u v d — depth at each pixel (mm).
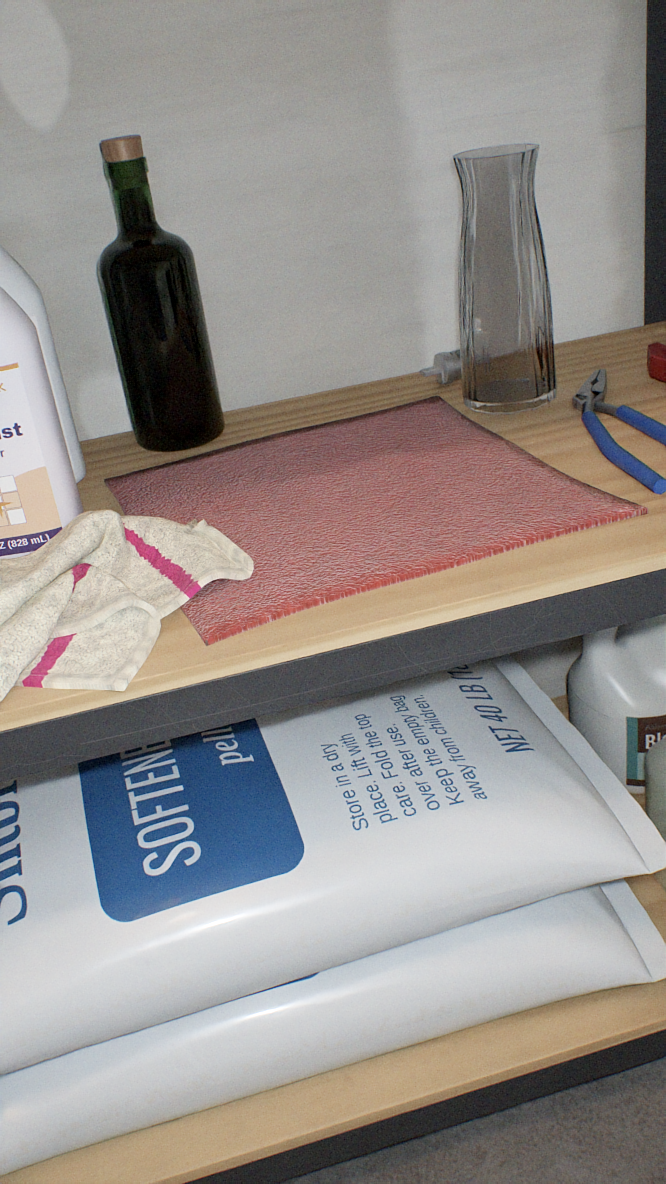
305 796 814
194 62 891
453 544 695
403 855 778
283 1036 807
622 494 738
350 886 766
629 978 855
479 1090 837
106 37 868
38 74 867
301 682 634
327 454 866
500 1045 854
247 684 626
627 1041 857
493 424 889
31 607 633
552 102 977
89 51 869
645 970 859
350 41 914
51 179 903
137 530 734
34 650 621
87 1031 737
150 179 922
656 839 836
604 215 1036
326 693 642
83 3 854
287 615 648
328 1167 889
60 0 849
